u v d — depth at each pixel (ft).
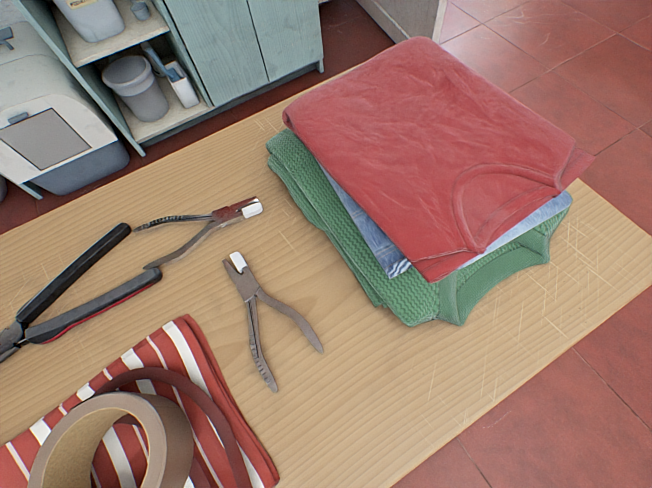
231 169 1.450
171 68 4.748
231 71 4.585
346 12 6.175
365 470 0.936
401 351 1.071
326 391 1.033
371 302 1.149
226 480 0.937
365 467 0.939
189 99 4.806
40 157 4.051
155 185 1.437
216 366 1.082
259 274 1.222
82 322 1.172
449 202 0.936
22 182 4.153
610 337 3.394
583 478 2.899
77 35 3.955
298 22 4.571
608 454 2.964
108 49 3.798
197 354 1.082
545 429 3.077
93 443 0.943
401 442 0.960
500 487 2.908
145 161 4.854
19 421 1.050
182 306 1.186
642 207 4.020
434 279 0.845
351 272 1.202
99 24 3.752
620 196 4.105
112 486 0.947
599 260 1.164
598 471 2.915
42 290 1.200
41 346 1.153
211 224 1.298
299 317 1.115
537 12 5.818
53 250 1.324
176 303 1.192
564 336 1.060
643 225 3.915
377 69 1.177
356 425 0.987
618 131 4.552
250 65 4.665
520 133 1.007
